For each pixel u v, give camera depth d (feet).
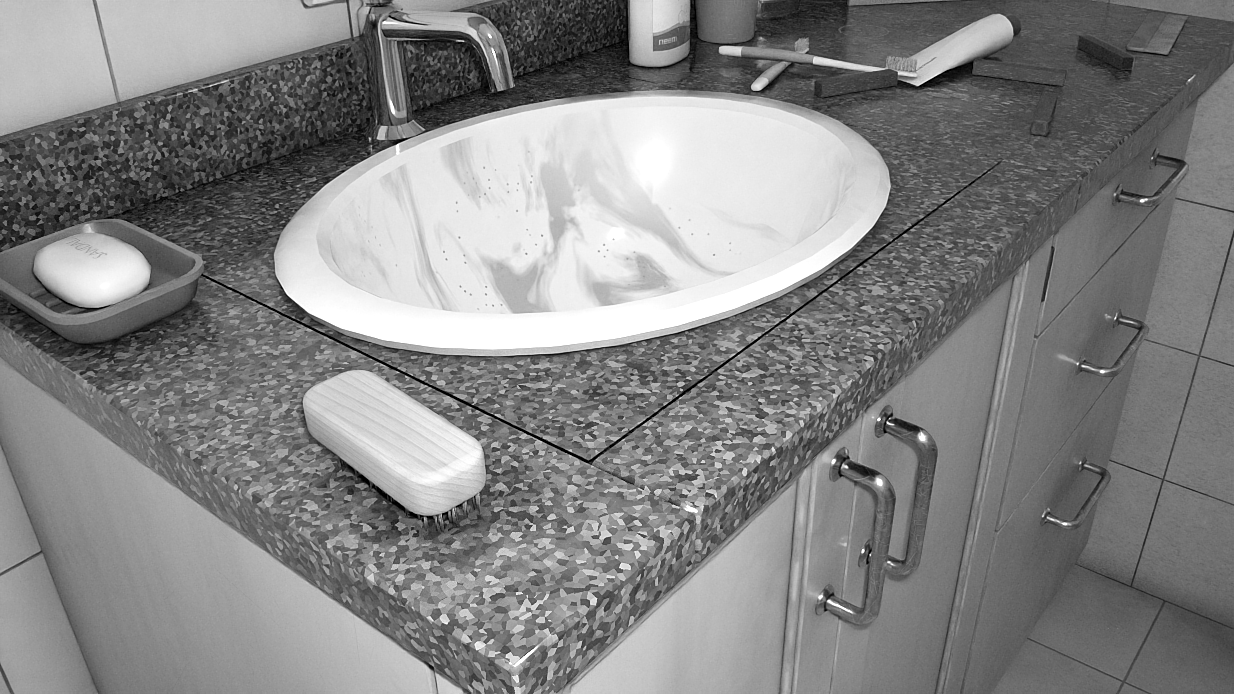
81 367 1.784
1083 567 5.243
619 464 1.525
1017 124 2.772
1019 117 2.821
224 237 2.238
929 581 3.033
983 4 3.967
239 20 2.500
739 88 3.073
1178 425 4.636
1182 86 3.061
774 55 3.232
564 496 1.464
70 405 1.834
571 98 2.887
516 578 1.324
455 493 1.354
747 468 1.515
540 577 1.325
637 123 2.891
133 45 2.316
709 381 1.712
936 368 2.491
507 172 2.788
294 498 1.469
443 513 1.436
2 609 2.471
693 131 2.888
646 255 2.901
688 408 1.646
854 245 2.103
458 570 1.339
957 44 3.190
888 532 2.088
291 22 2.612
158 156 2.383
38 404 2.015
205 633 1.917
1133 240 3.709
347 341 1.846
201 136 2.453
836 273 2.037
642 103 2.880
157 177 2.397
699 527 1.447
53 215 2.234
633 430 1.770
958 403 2.716
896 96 2.989
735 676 2.104
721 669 2.037
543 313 1.836
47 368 1.835
